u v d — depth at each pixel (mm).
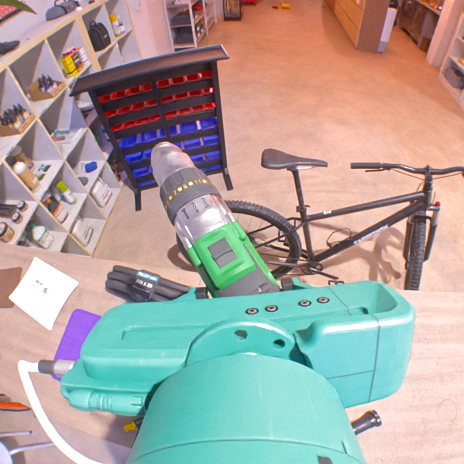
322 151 2480
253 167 2410
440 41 3289
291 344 121
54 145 1459
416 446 480
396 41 4312
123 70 1392
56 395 610
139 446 60
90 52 1591
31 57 1263
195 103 1790
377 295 150
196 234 228
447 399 528
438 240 1874
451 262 1760
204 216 231
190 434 55
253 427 55
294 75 3369
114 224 2175
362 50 3889
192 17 3557
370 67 3528
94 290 783
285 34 4374
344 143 2534
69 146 1639
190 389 73
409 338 113
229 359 82
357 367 113
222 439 52
